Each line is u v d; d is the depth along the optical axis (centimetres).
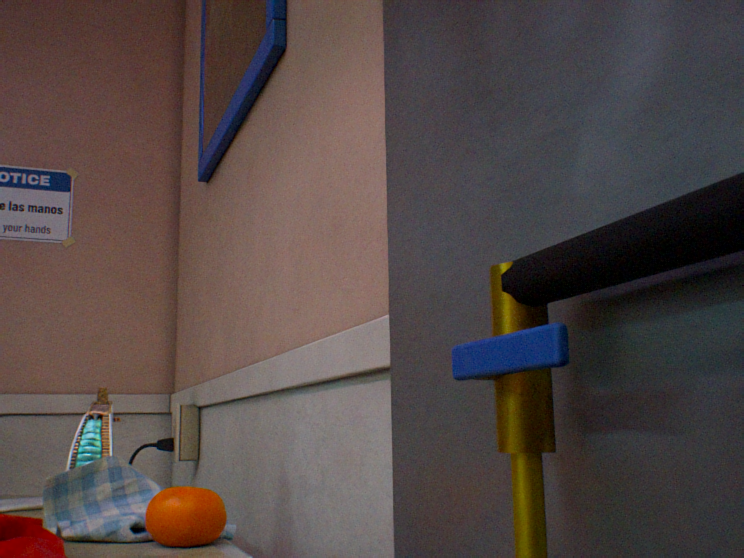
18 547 62.0
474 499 50.3
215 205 152.9
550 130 44.4
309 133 94.3
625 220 32.6
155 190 201.8
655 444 35.3
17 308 185.4
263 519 105.3
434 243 57.7
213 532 68.9
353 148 79.2
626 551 36.7
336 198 83.4
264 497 105.4
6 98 193.0
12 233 187.8
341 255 80.9
